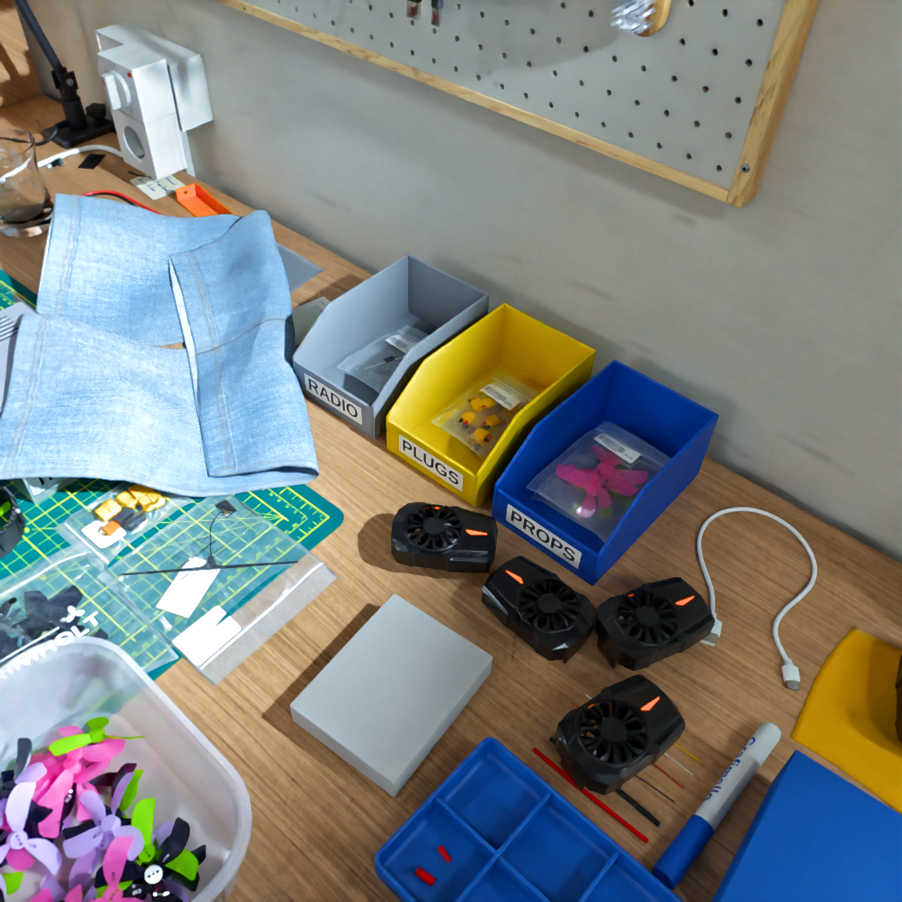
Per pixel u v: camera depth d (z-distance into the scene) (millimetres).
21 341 776
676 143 630
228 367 823
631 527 676
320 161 955
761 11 542
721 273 692
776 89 561
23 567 673
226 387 801
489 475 718
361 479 751
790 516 734
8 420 711
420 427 792
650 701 568
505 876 522
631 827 545
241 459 740
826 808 510
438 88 751
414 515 682
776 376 710
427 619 624
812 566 695
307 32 822
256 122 994
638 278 750
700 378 764
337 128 906
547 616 614
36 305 873
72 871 510
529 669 625
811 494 751
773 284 666
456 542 660
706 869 532
